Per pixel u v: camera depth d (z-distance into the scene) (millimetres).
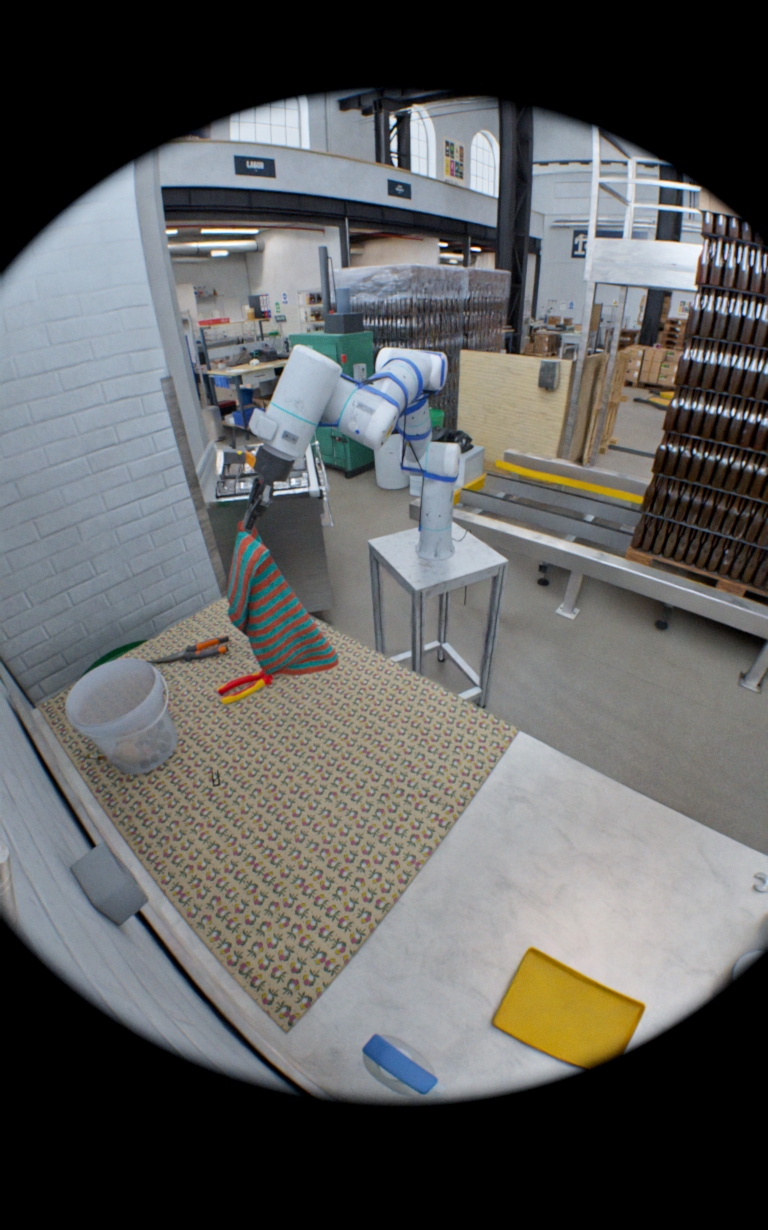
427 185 9615
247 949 647
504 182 9249
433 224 10361
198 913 689
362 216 8618
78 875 454
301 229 8321
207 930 668
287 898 715
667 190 7383
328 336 4012
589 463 4928
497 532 2769
